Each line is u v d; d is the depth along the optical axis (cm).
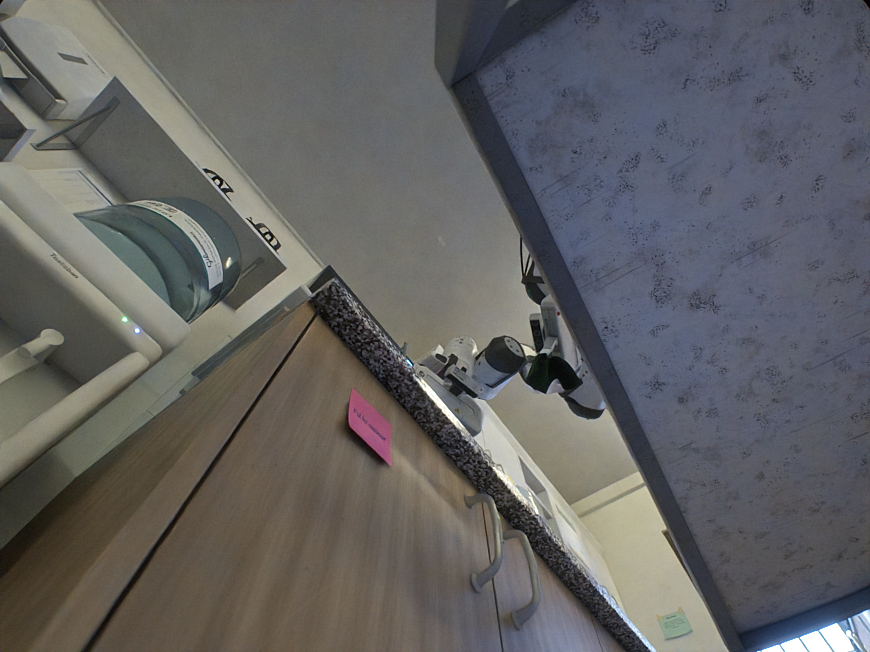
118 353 53.9
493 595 51.4
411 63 182.5
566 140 43.7
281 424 36.4
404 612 36.0
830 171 44.9
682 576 221.2
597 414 122.4
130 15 174.3
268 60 181.7
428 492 52.3
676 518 63.5
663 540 241.3
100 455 76.4
